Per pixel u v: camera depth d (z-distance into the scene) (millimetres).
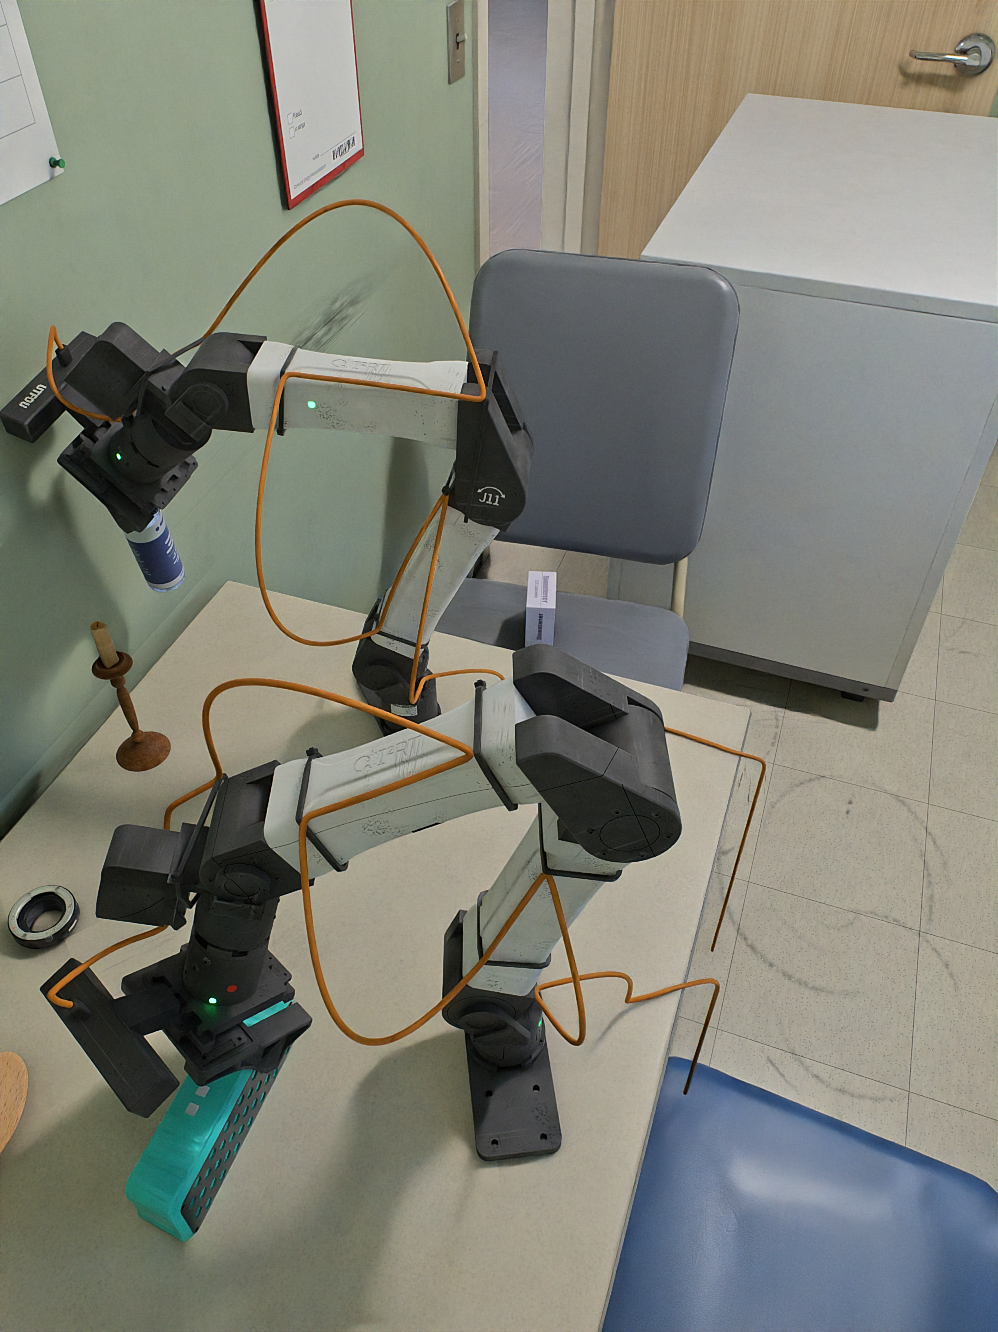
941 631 2379
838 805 2010
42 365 987
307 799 634
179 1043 725
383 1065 877
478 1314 743
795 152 2009
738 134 2090
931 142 2051
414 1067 875
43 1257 770
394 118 1559
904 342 1596
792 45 2378
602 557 2583
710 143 2577
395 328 1747
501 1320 740
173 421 867
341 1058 881
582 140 2712
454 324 2008
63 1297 751
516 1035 799
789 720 2175
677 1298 989
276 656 1246
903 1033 1670
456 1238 779
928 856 1922
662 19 2434
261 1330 736
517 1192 803
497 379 872
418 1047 888
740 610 2057
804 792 2034
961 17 2236
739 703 2212
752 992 1723
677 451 1622
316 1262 767
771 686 2249
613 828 605
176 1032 726
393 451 1868
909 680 2262
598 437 1649
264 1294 752
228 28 1132
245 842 636
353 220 1512
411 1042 891
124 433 932
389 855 1034
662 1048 887
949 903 1848
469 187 1912
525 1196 800
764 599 2018
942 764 2086
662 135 2604
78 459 948
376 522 1872
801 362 1675
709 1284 997
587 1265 766
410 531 2050
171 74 1062
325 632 1278
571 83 2643
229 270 1243
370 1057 882
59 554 1075
